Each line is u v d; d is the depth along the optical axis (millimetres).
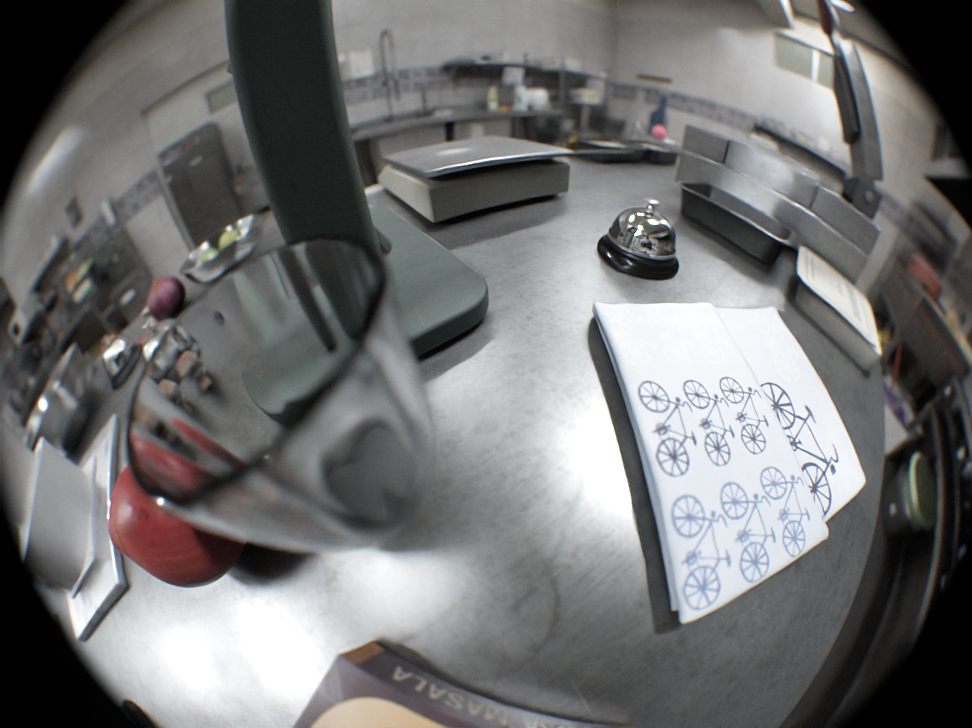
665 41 1956
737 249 283
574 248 263
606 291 217
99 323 1171
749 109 1781
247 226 331
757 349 159
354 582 95
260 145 70
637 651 69
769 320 176
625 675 63
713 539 86
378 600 91
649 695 52
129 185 885
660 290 218
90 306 790
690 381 140
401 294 188
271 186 84
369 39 1498
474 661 74
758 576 66
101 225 799
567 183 346
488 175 287
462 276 197
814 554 70
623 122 3281
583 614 85
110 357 153
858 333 142
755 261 266
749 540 79
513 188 314
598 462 131
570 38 2277
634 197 380
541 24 2013
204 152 2267
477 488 126
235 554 79
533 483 126
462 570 101
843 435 100
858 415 115
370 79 1835
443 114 2060
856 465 83
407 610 89
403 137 2008
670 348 156
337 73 69
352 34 1375
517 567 102
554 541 108
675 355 153
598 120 3275
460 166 260
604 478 125
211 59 739
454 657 75
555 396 157
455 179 274
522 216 317
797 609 54
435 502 122
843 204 170
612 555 101
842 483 83
